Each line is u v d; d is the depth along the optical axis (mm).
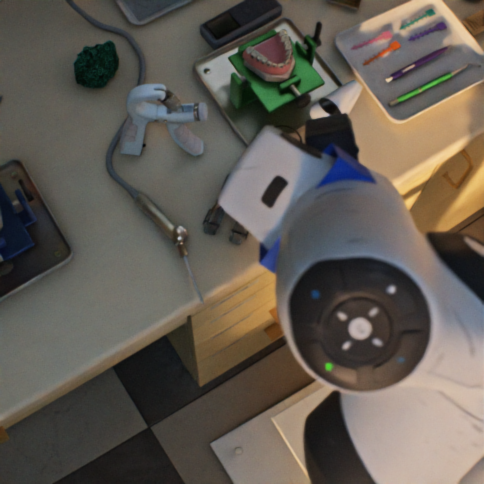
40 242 978
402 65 1089
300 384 1827
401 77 1082
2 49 1082
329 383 373
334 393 461
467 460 418
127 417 1786
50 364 927
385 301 354
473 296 392
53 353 932
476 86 1086
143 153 1030
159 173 1020
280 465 1747
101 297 959
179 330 1354
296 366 1842
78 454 1751
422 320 354
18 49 1083
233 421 1791
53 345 935
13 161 1009
